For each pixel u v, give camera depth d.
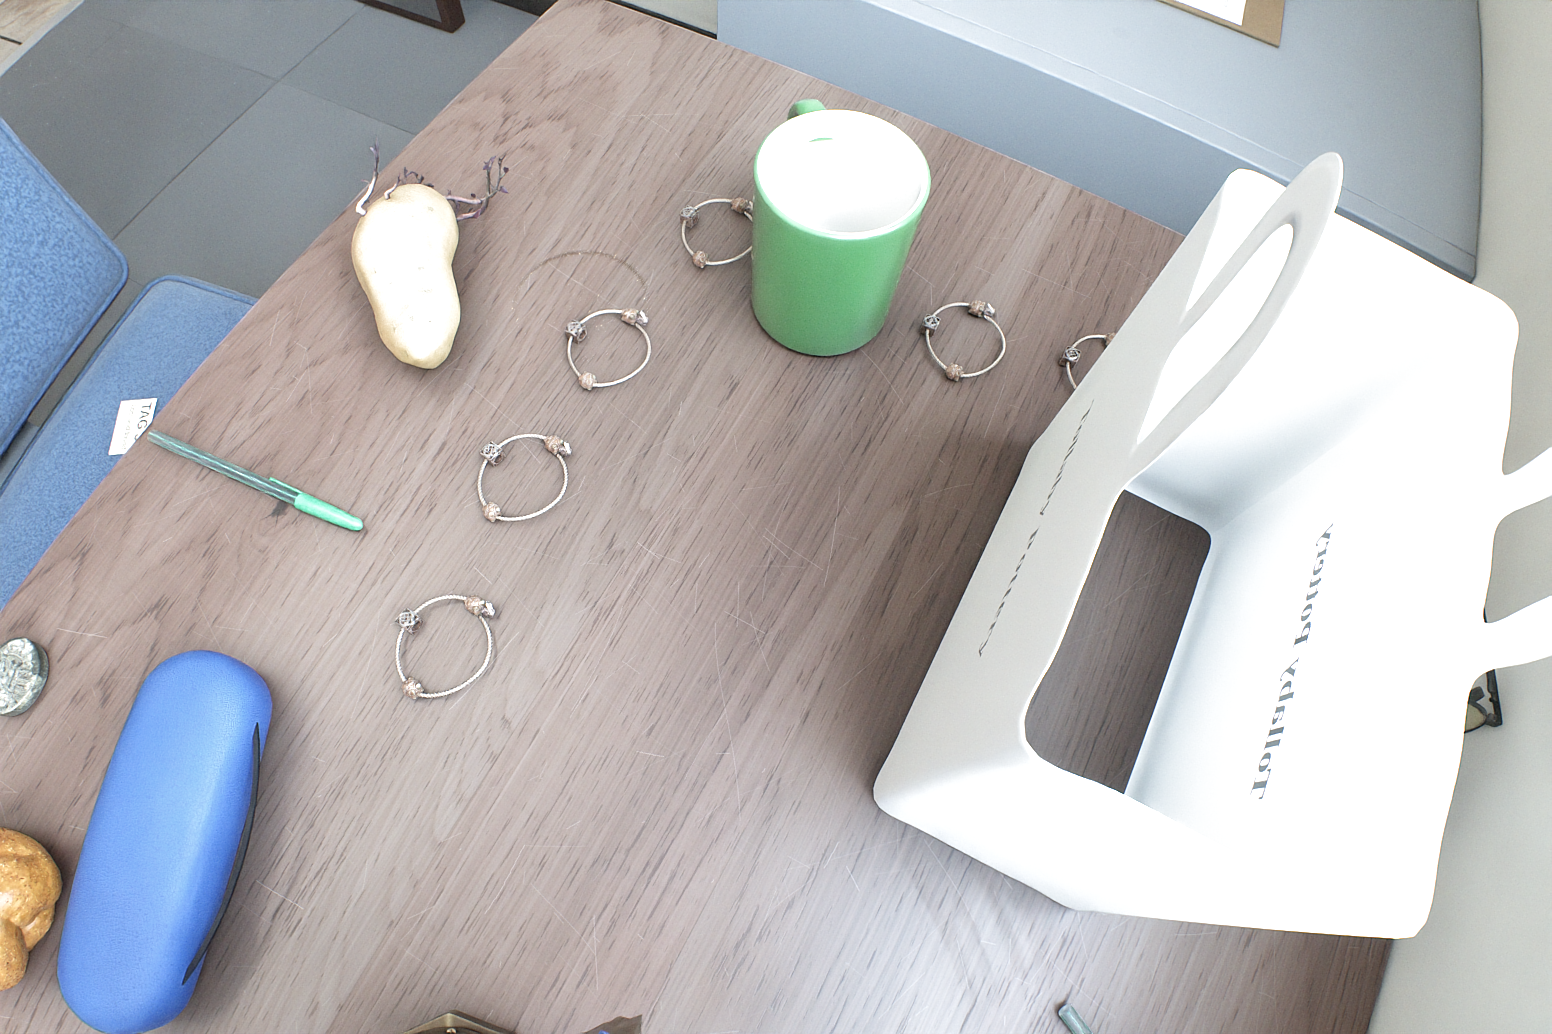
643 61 0.520
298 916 0.327
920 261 0.469
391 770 0.352
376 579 0.383
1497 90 0.598
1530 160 0.512
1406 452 0.268
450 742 0.358
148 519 0.388
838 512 0.408
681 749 0.362
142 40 1.553
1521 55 0.567
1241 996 0.332
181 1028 0.306
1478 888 0.313
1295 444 0.337
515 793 0.351
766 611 0.387
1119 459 0.219
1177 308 0.239
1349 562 0.274
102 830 0.300
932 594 0.394
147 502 0.392
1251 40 0.615
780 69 0.523
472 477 0.405
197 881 0.300
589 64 0.517
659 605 0.385
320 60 1.532
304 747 0.353
